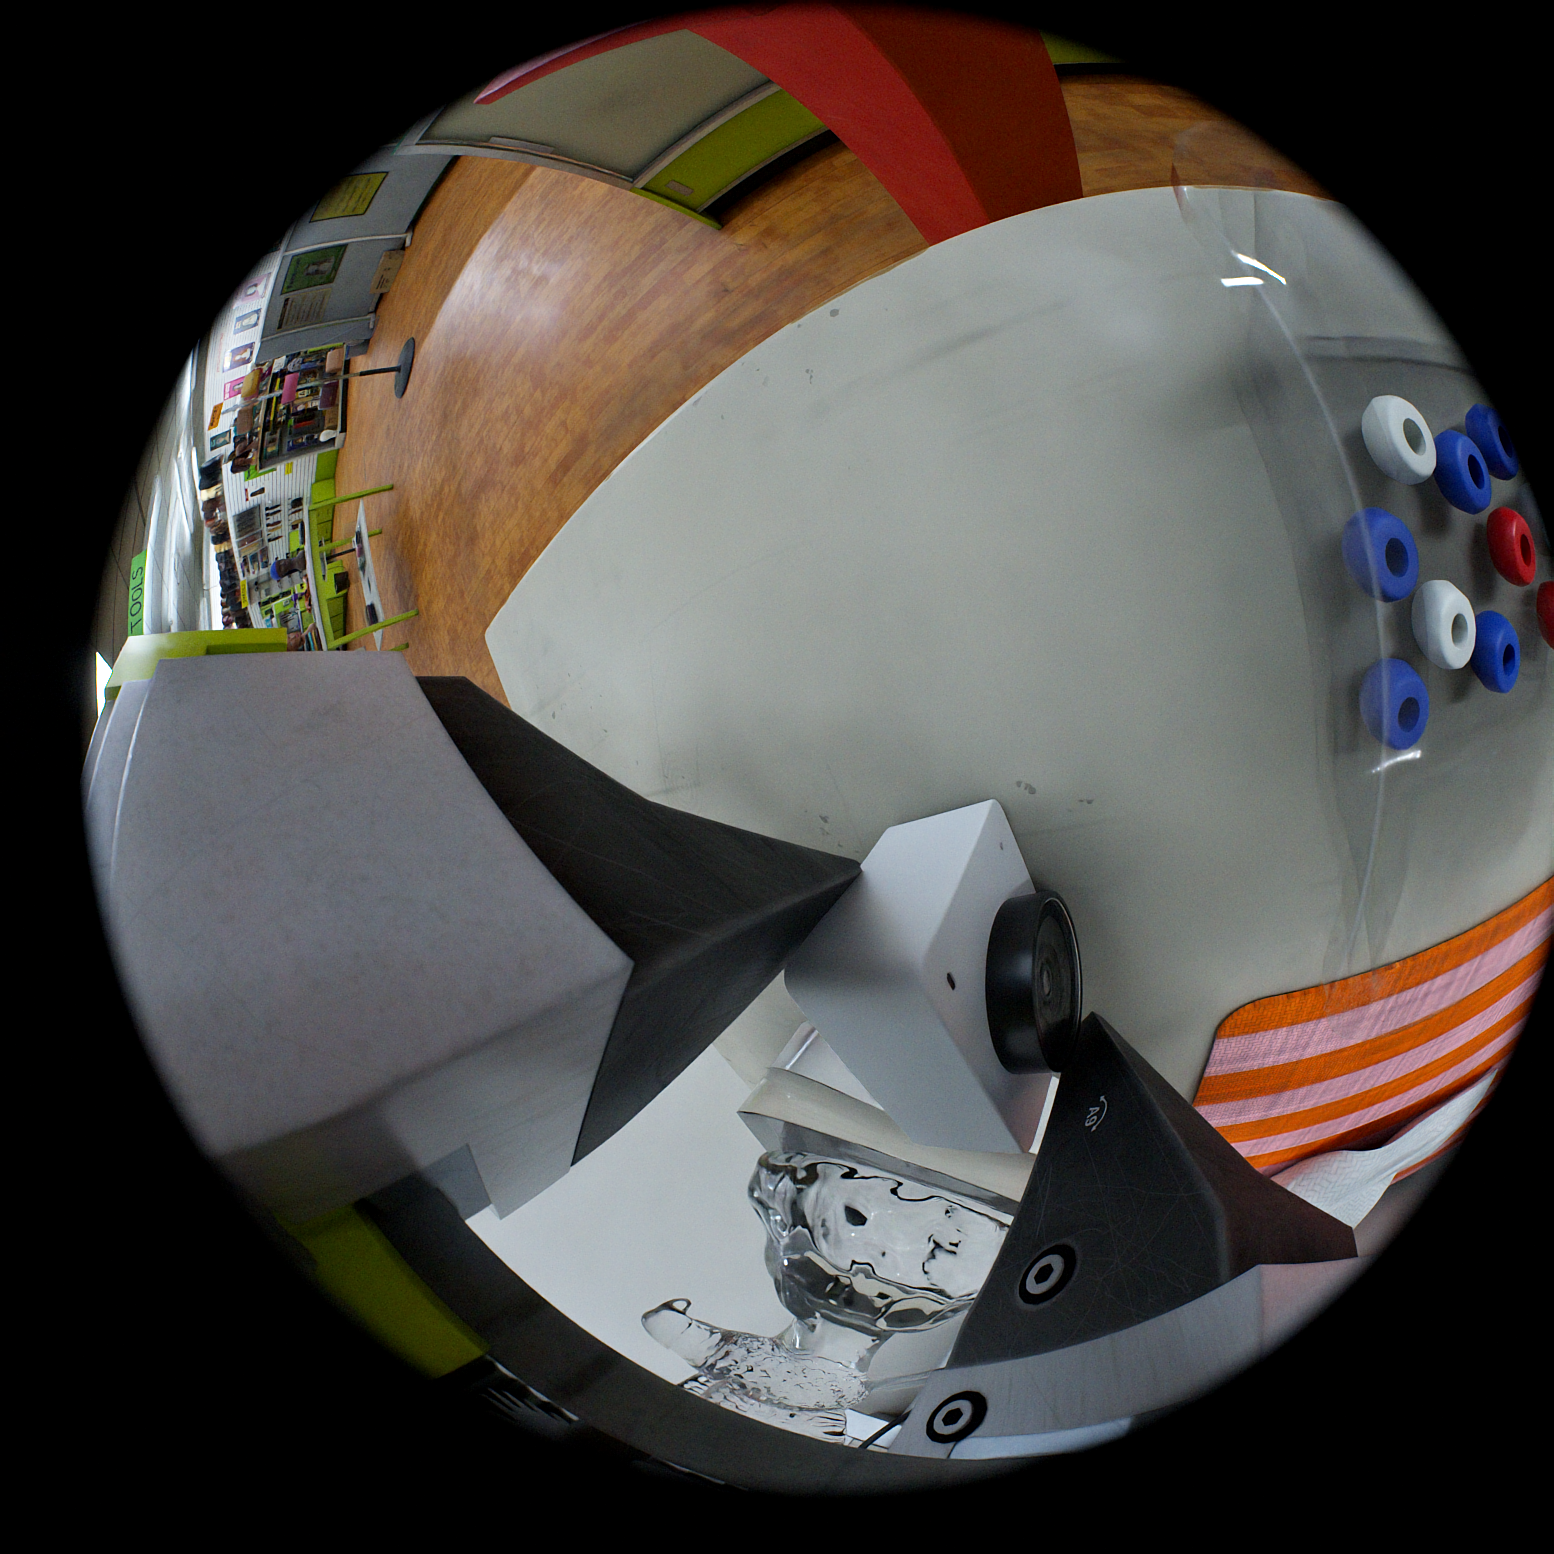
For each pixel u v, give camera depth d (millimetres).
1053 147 79
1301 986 57
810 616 81
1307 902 53
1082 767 69
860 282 51
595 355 1039
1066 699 66
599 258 858
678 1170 339
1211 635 51
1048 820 75
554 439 1249
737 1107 414
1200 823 61
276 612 3323
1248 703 51
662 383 998
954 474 60
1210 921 65
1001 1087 53
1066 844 75
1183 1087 80
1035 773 73
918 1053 52
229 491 1674
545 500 1379
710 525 82
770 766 99
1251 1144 71
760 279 761
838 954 56
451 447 1591
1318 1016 53
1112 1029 60
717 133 349
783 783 99
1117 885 73
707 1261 228
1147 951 74
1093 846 72
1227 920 63
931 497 63
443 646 2326
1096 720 65
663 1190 314
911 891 62
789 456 70
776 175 568
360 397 2330
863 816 93
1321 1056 54
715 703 99
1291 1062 59
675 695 104
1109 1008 83
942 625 71
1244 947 63
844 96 59
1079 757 68
